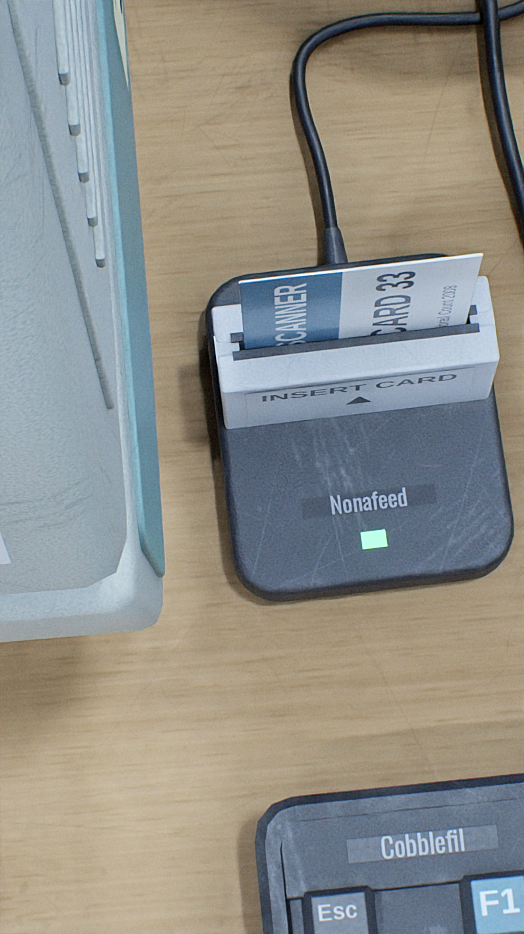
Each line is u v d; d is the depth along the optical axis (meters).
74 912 0.550
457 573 0.556
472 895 0.522
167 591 0.570
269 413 0.553
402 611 0.568
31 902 0.551
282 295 0.495
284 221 0.595
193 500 0.576
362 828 0.529
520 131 0.601
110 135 0.383
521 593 0.569
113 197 0.383
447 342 0.534
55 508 0.309
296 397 0.542
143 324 0.436
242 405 0.544
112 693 0.564
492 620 0.567
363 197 0.596
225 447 0.564
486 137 0.600
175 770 0.559
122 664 0.566
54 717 0.562
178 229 0.595
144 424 0.407
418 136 0.601
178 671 0.565
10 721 0.562
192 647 0.566
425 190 0.597
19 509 0.309
